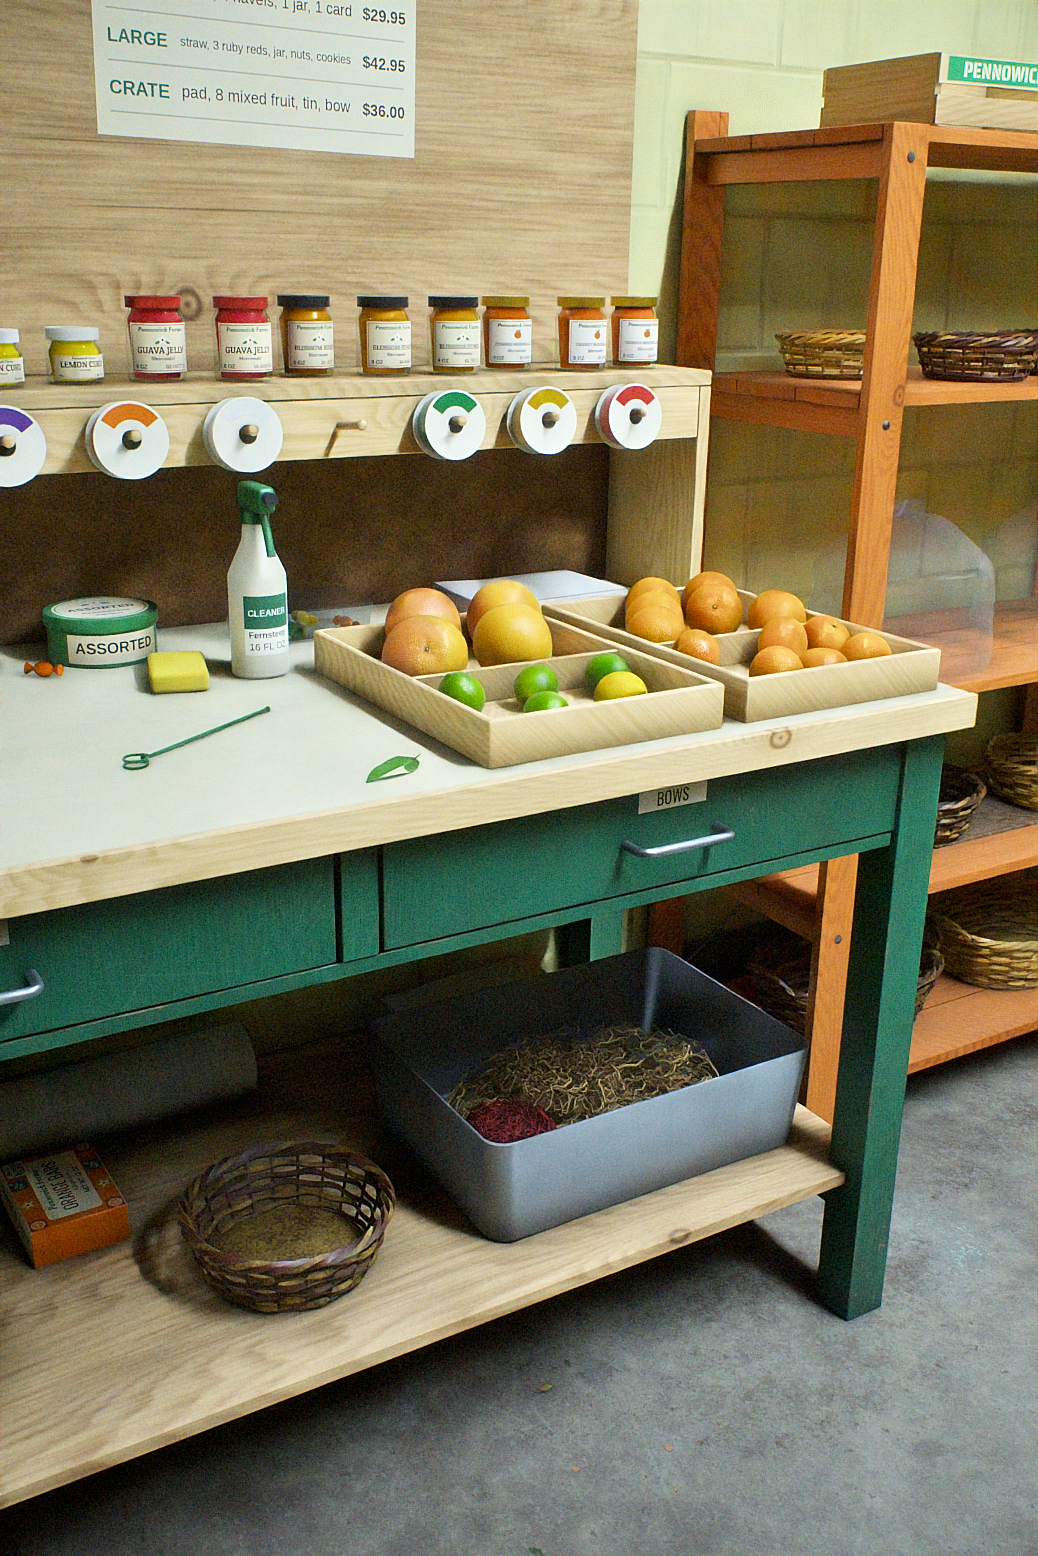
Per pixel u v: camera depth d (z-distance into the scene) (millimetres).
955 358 2190
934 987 2709
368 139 1946
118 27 1754
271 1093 2145
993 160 2246
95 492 1900
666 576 2209
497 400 1917
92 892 1252
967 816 2484
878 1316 2043
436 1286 1750
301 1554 1655
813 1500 1738
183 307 1886
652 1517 1711
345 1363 1628
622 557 2298
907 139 1877
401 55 1937
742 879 1699
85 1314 1694
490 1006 2144
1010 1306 2067
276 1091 2151
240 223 1893
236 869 1315
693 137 2187
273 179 1898
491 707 1652
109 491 1908
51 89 1737
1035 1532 1699
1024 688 2930
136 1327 1675
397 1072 1963
